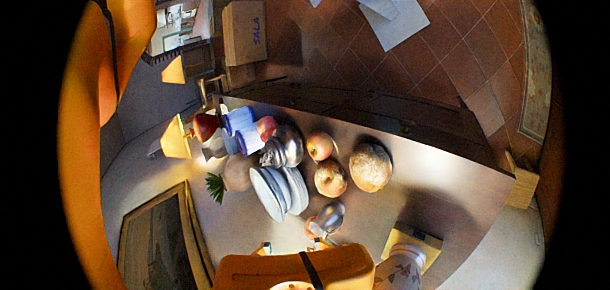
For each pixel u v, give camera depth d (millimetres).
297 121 513
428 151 252
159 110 3442
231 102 966
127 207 705
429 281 307
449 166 224
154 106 3275
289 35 1695
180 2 3017
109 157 1483
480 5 371
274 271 152
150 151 1508
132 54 95
